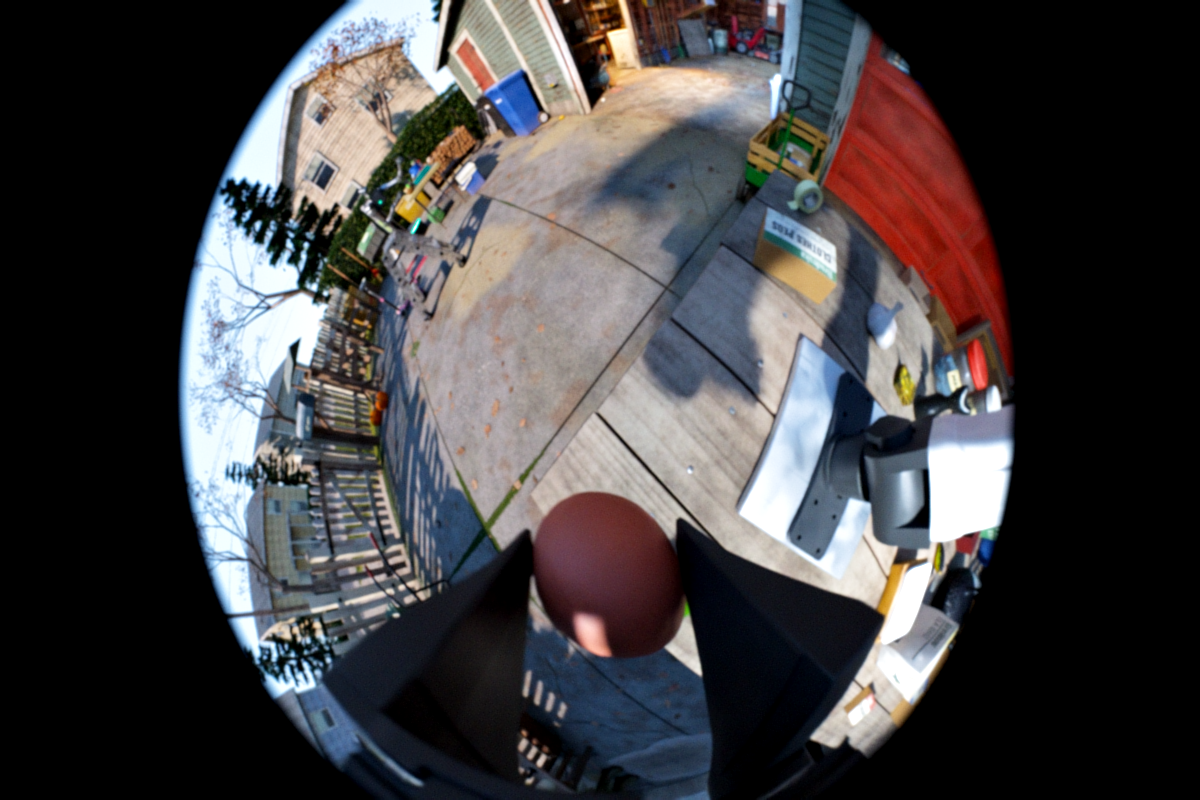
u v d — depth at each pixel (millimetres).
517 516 1166
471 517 1275
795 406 189
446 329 1714
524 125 2066
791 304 220
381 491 1692
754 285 242
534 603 1033
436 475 1457
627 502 82
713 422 235
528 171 1877
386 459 1847
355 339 1856
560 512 75
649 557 62
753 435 217
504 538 1169
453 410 1488
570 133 1852
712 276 263
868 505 123
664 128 1411
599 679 810
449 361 1608
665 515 234
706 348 257
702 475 229
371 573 947
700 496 225
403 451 1701
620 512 73
